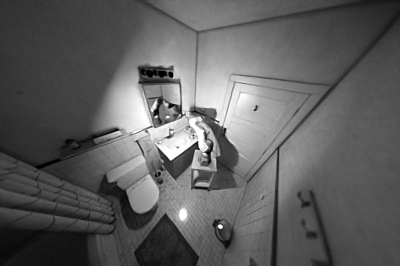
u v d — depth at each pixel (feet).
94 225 3.013
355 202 1.071
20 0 1.640
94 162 3.506
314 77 2.798
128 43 2.890
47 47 1.984
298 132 3.286
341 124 1.788
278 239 1.786
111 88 3.025
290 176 2.432
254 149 5.147
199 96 6.230
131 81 3.353
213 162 4.679
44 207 2.137
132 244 3.842
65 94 2.403
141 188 4.448
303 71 2.889
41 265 3.129
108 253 3.195
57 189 2.562
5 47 1.700
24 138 2.222
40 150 2.471
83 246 3.563
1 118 1.931
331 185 1.401
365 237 0.887
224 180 6.524
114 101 3.223
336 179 1.379
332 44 2.396
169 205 5.043
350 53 2.290
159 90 3.887
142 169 4.748
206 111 6.378
